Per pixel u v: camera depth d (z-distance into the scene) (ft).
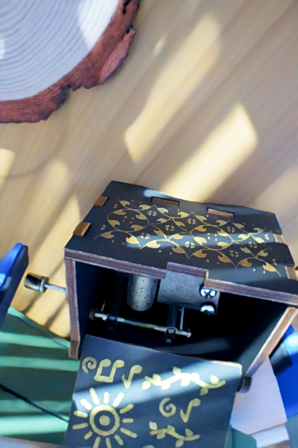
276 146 0.297
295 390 0.257
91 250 0.233
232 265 0.242
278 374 0.282
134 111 0.302
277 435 0.682
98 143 0.328
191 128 0.303
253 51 0.251
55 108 0.292
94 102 0.302
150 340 0.357
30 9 0.238
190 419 0.296
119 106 0.301
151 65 0.273
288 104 0.271
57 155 0.344
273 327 0.250
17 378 0.396
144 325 0.330
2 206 0.402
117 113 0.306
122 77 0.284
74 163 0.347
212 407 0.298
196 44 0.256
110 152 0.332
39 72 0.270
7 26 0.248
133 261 0.229
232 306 0.388
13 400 0.370
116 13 0.232
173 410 0.298
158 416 0.297
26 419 0.364
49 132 0.329
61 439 0.373
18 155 0.352
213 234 0.279
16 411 0.363
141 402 0.300
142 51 0.267
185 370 0.307
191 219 0.297
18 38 0.253
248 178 0.322
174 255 0.243
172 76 0.276
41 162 0.353
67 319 0.523
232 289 0.226
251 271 0.238
